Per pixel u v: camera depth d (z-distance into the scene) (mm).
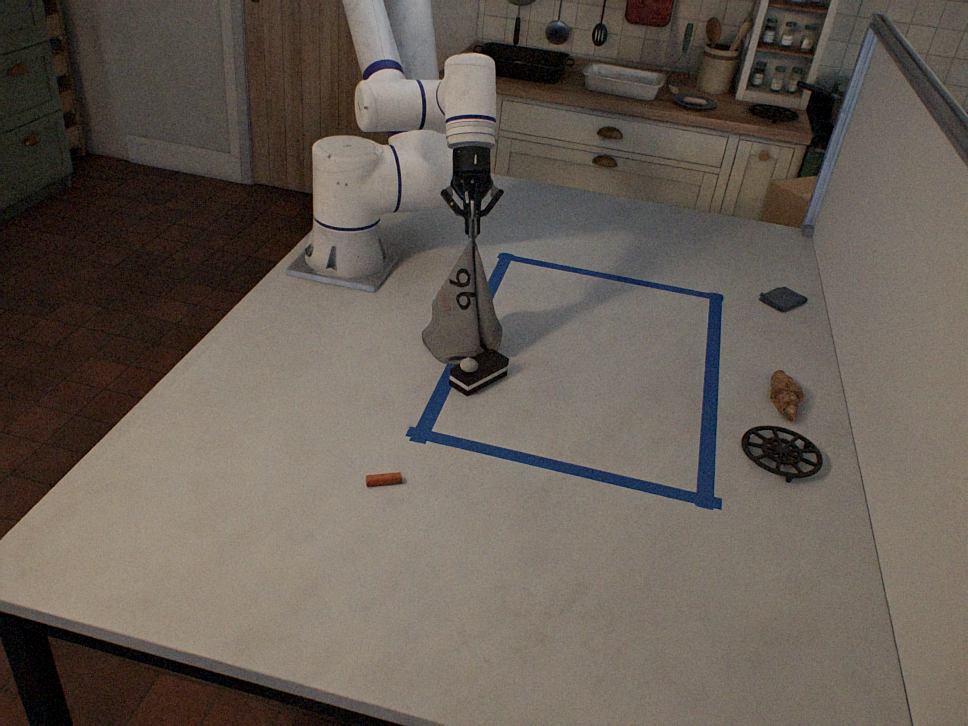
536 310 2007
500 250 2253
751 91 3451
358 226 1981
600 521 1435
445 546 1356
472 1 3826
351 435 1565
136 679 2078
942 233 1447
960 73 3486
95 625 1176
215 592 1241
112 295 3536
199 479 1433
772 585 1350
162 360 3187
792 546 1427
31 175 4039
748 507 1498
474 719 1108
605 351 1883
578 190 2650
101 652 2131
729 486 1540
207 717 2012
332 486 1448
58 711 1391
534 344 1881
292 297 1956
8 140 3839
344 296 1981
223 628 1190
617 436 1633
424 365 1775
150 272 3722
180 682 2082
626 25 3709
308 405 1627
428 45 1995
